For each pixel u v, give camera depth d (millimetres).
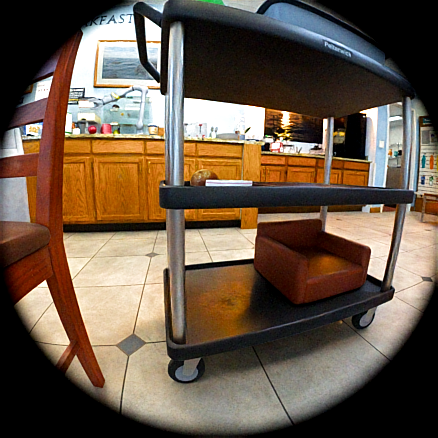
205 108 2433
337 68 461
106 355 556
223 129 2527
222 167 1976
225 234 1911
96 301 826
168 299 629
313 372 518
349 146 3219
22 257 242
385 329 655
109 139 1712
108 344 601
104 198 1766
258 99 725
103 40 1992
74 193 1696
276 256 676
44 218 315
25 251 245
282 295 666
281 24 362
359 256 681
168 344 426
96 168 1708
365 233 2010
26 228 259
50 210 319
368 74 462
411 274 1068
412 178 3501
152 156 1823
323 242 848
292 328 501
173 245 395
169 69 345
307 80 548
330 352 586
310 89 607
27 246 249
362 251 672
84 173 1698
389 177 4151
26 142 1523
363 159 3322
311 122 3512
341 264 689
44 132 316
